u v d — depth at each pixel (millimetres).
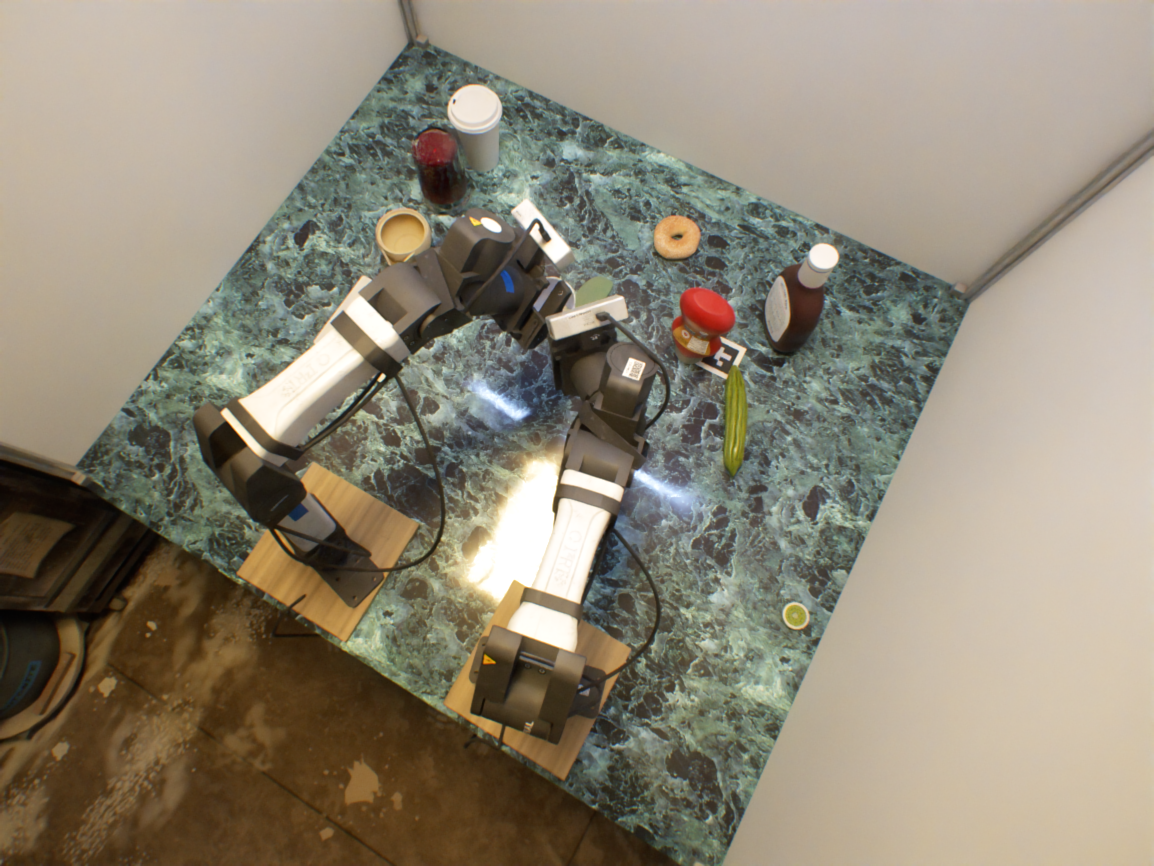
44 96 822
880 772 701
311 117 1246
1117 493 577
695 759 1011
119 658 1742
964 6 822
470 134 1190
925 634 759
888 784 677
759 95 1084
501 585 1085
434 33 1357
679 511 1116
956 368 1106
